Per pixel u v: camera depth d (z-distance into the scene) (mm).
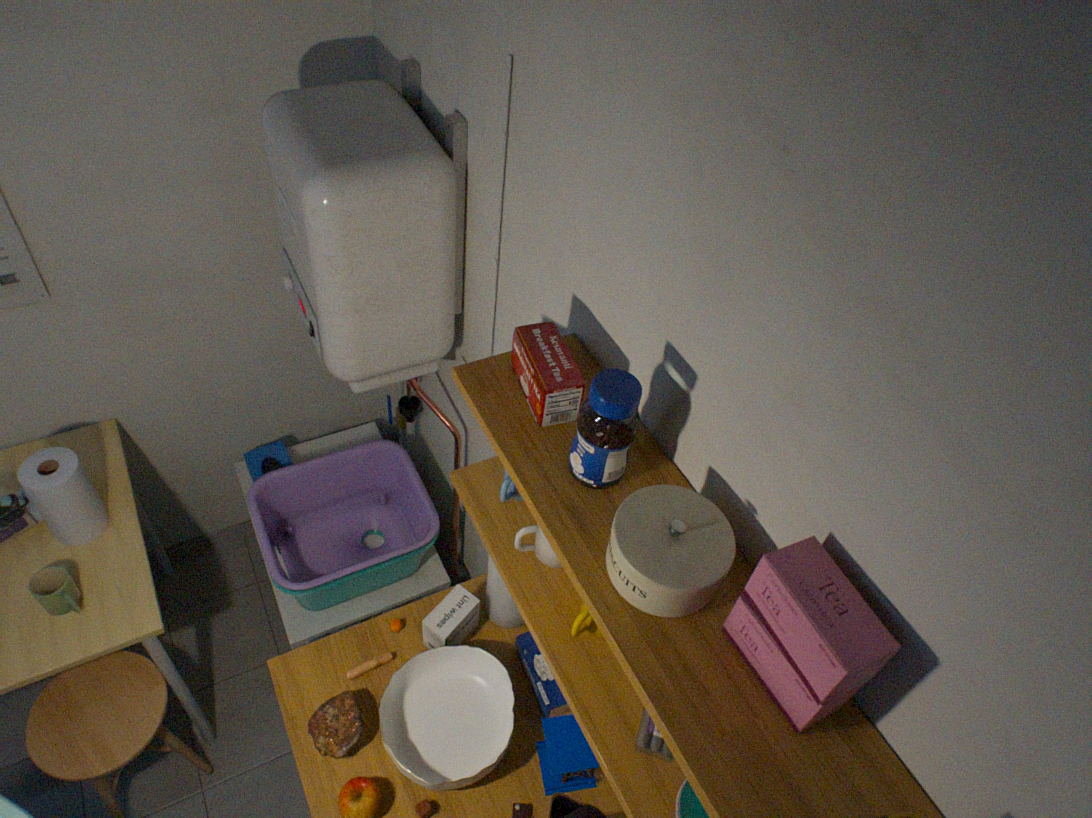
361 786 1378
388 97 1547
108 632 1752
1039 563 629
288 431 2537
